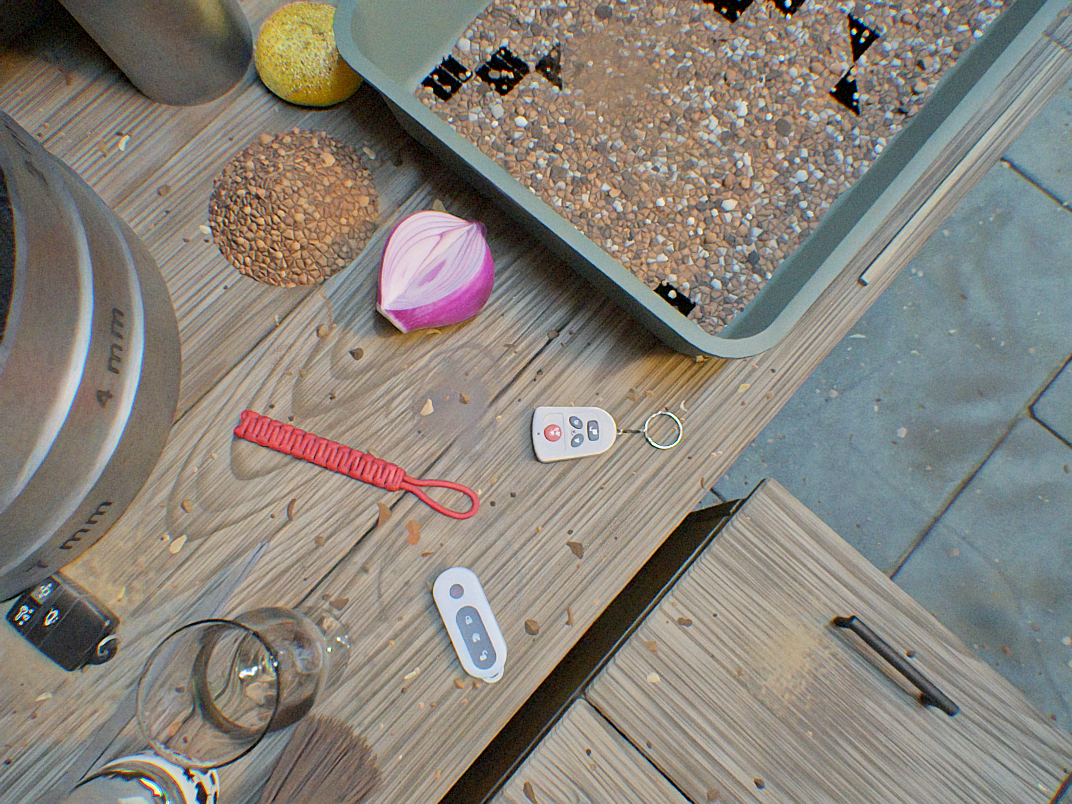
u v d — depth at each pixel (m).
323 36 0.499
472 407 0.483
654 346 0.493
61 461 0.378
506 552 0.466
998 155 0.521
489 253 0.456
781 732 0.558
